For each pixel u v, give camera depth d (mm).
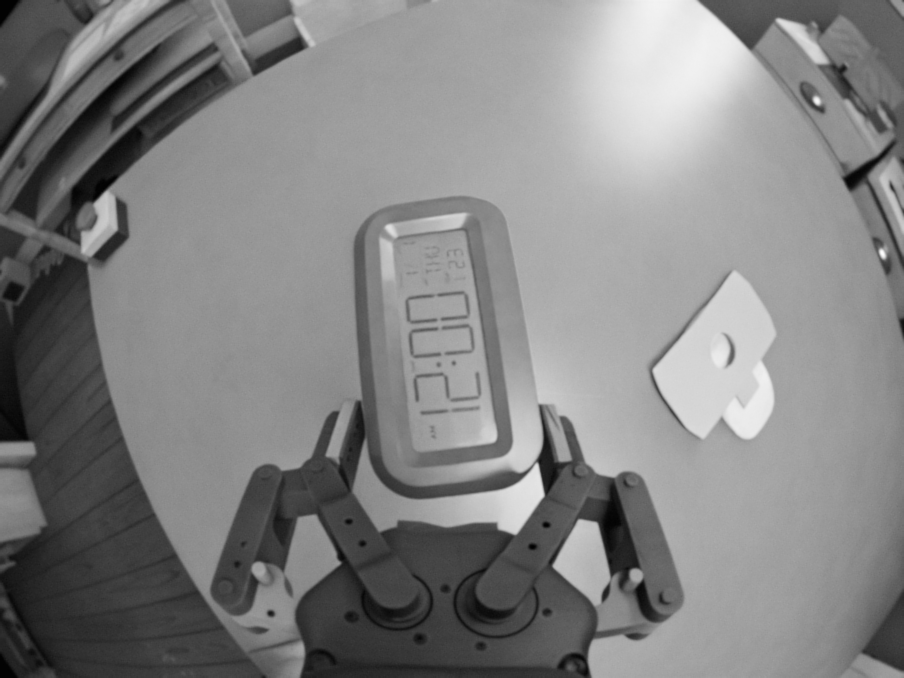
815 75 508
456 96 439
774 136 457
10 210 529
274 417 385
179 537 360
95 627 873
